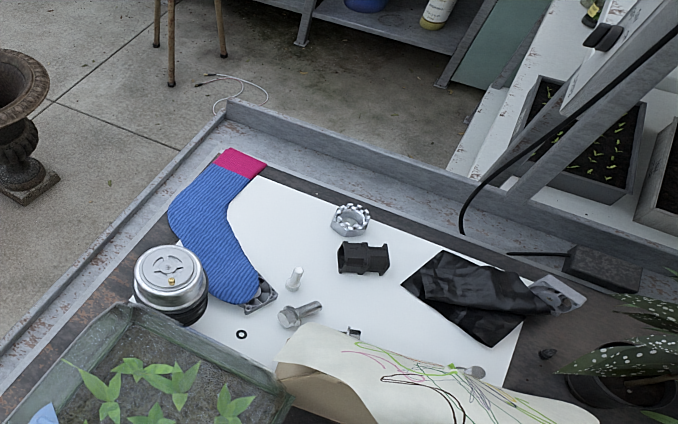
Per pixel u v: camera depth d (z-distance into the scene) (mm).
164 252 596
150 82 2125
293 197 787
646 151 1076
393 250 728
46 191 1782
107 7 2457
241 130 887
